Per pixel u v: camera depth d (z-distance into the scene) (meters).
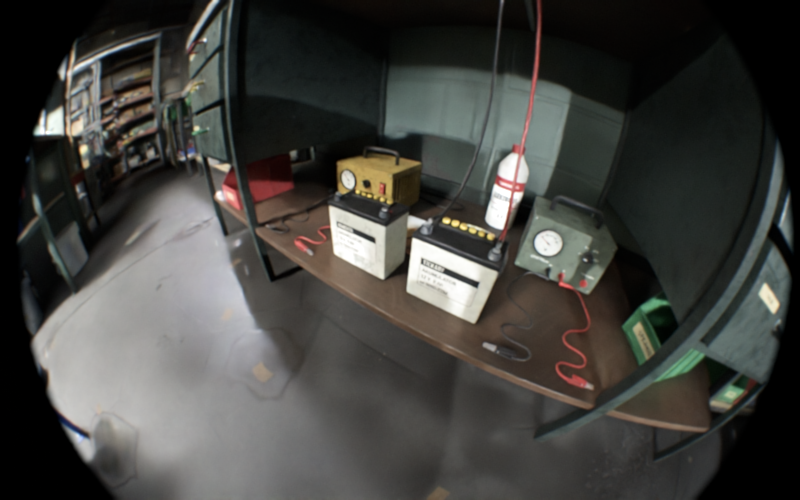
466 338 0.332
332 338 0.521
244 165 0.445
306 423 0.339
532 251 0.450
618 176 0.439
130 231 0.761
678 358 0.109
